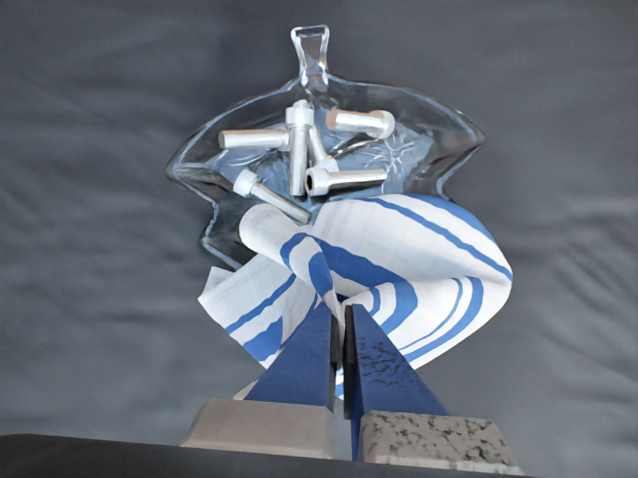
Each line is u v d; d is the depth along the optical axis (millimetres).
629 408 260
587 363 261
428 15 266
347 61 268
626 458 260
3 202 279
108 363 275
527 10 263
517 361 263
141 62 274
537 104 263
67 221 277
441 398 265
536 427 262
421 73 266
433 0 266
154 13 274
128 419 275
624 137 260
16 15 278
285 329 177
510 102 263
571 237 262
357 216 219
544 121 262
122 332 275
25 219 278
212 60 272
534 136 263
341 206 221
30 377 278
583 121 261
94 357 276
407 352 193
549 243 262
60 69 277
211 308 239
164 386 273
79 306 276
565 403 262
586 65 261
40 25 277
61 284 277
